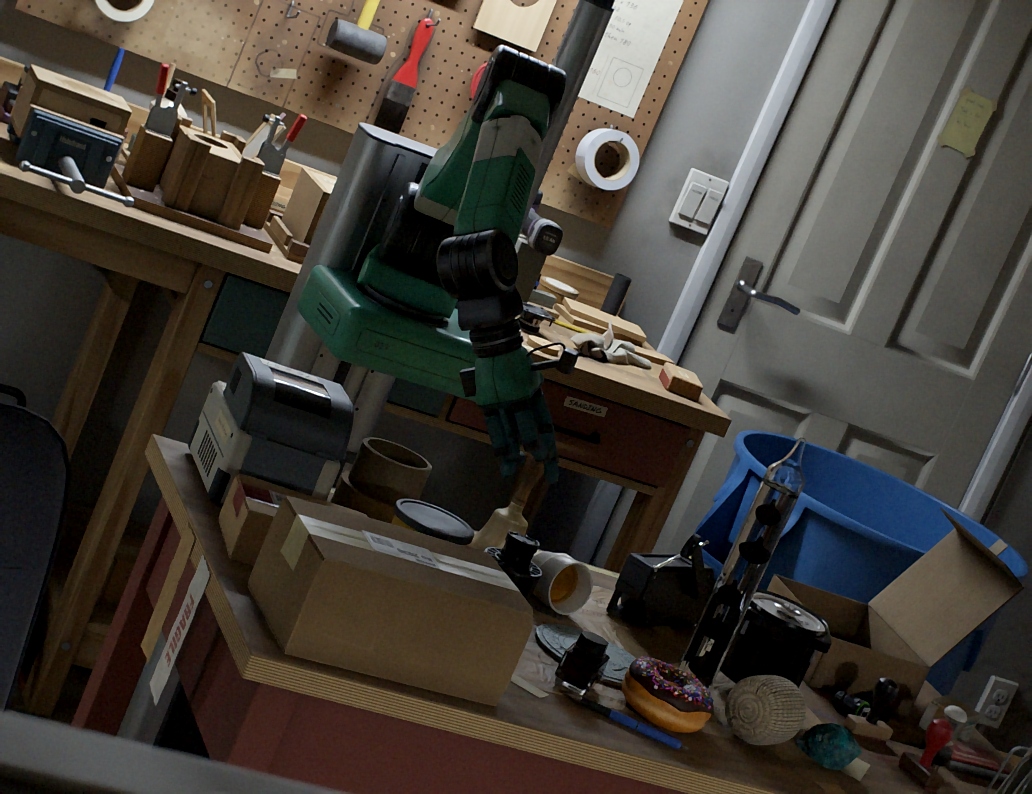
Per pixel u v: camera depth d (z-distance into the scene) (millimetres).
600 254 4724
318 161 4479
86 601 3978
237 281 3862
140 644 2770
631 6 4539
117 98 3884
